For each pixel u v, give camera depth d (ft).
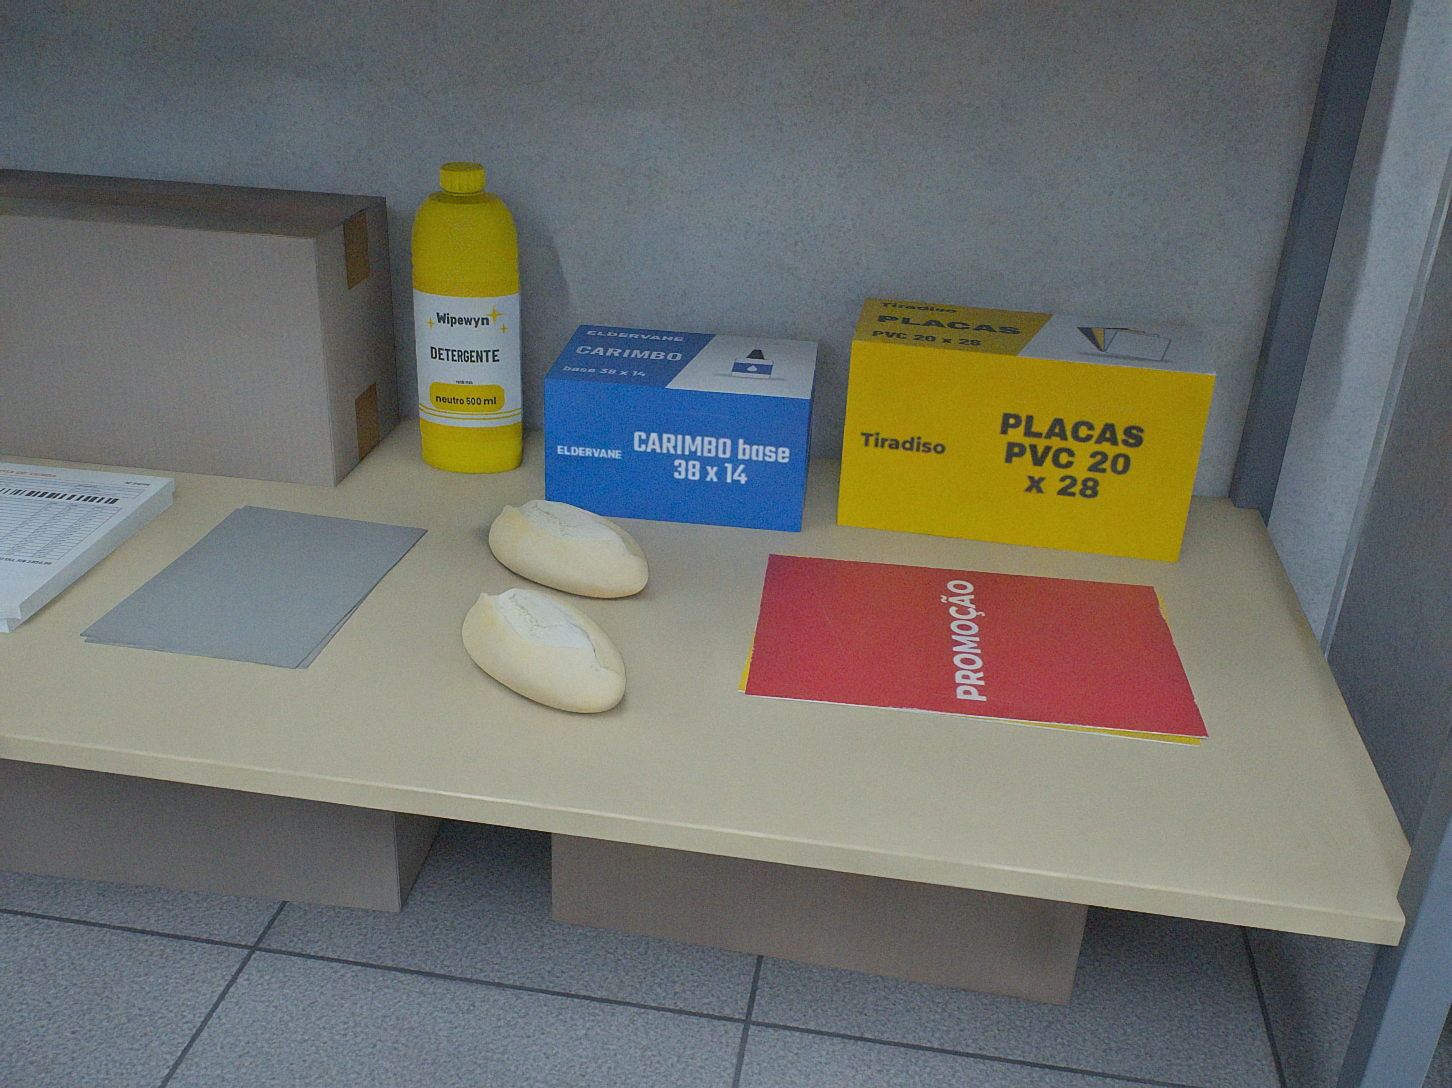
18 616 2.960
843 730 2.772
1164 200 3.691
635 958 3.200
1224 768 2.710
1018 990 3.124
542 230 3.990
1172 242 3.733
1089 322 3.639
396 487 3.730
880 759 2.688
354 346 3.743
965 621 3.176
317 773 2.570
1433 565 3.361
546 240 4.000
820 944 3.177
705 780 2.602
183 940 3.191
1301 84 3.521
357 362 3.775
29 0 3.938
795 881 3.116
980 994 3.144
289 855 3.260
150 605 3.084
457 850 3.518
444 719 2.747
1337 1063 3.004
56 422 3.745
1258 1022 3.103
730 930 3.209
